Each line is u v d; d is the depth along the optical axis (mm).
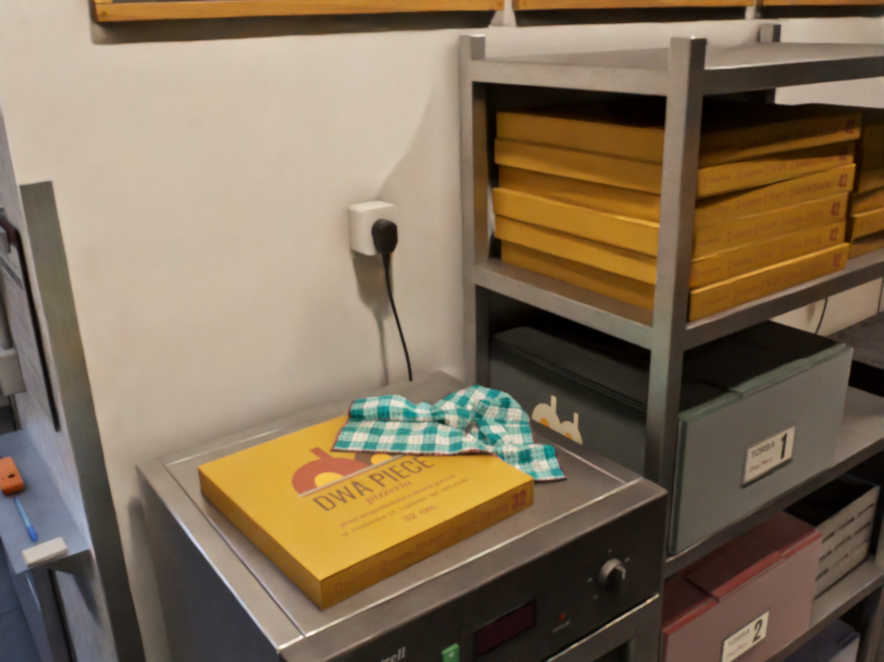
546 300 1384
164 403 1293
